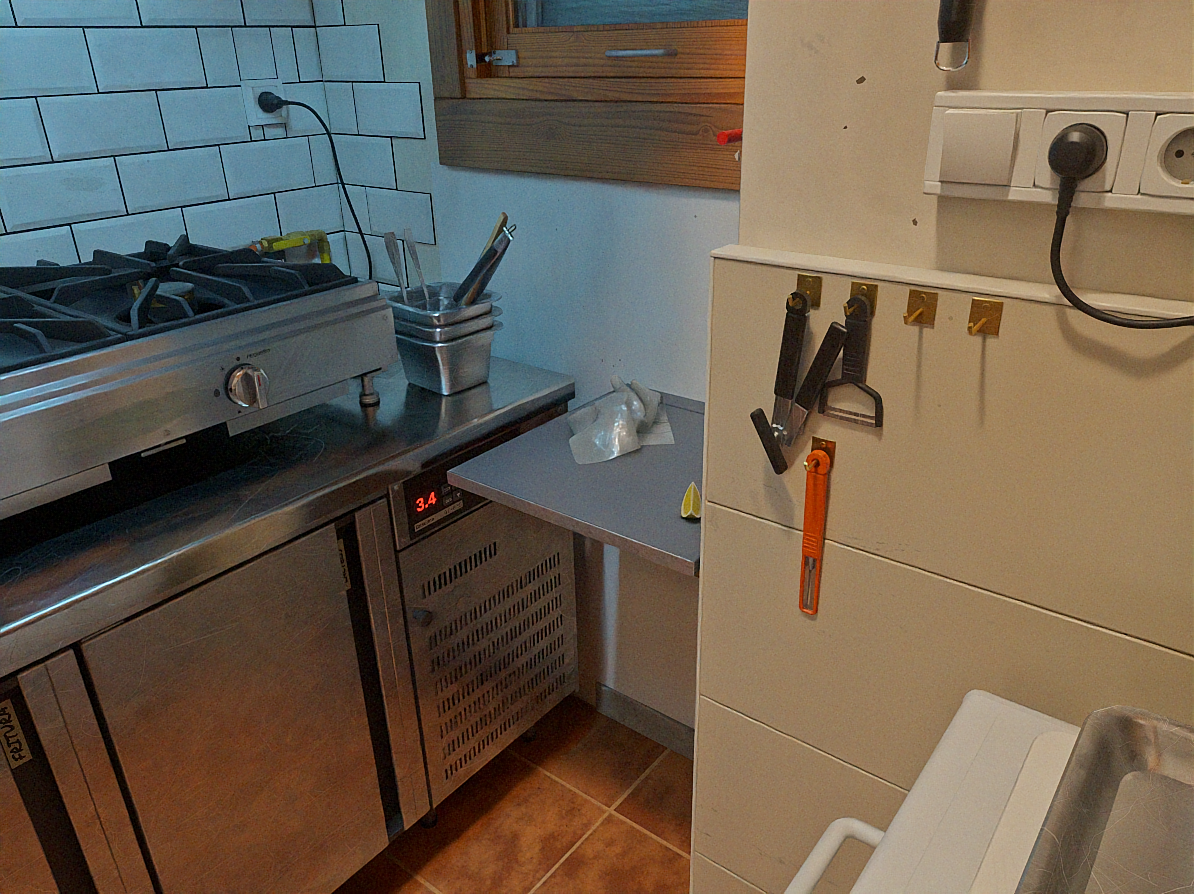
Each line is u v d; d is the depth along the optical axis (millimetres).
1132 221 705
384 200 1851
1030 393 761
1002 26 714
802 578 973
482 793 1792
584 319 1628
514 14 1544
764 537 994
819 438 903
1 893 974
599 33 1437
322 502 1172
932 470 841
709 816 1222
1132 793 438
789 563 985
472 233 1731
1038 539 801
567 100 1487
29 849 987
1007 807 455
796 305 850
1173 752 451
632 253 1509
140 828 1097
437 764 1527
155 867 1125
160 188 1638
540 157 1541
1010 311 748
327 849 1364
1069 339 727
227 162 1728
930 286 784
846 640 973
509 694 1646
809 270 850
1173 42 650
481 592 1507
